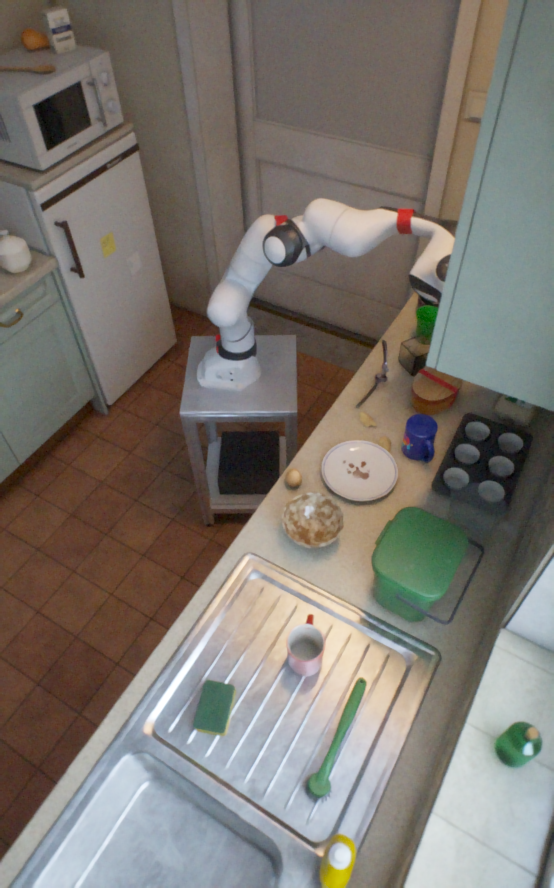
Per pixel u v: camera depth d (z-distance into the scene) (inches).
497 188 32.55
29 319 92.58
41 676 85.89
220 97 102.91
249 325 75.32
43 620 91.29
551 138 29.55
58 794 44.97
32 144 80.36
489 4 69.63
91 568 96.67
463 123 79.93
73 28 101.74
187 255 125.71
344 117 99.95
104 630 89.97
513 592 45.80
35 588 94.73
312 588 54.79
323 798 44.40
